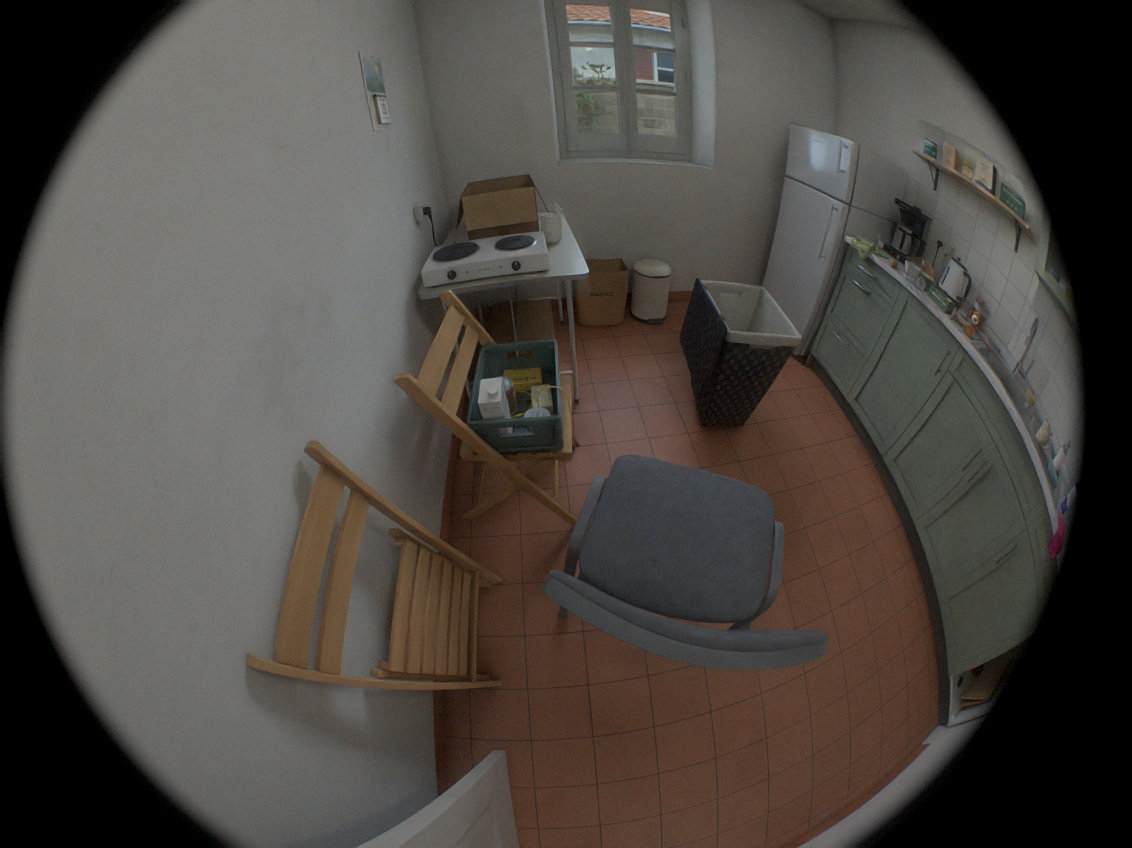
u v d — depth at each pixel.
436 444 1.325
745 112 1.264
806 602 0.896
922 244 0.832
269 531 0.406
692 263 2.106
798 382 1.674
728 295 1.383
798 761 0.438
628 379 1.806
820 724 0.520
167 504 0.220
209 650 0.201
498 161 1.585
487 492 1.417
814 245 1.361
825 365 1.545
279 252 0.463
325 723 0.338
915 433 0.882
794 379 1.694
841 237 1.172
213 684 0.175
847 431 1.389
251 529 0.367
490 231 1.391
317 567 0.454
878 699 0.458
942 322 0.640
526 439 0.945
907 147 0.641
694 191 1.718
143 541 0.166
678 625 0.348
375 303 0.881
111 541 0.115
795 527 1.120
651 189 1.728
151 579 0.159
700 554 0.709
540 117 1.400
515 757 0.684
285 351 0.502
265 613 0.338
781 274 1.747
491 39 1.014
